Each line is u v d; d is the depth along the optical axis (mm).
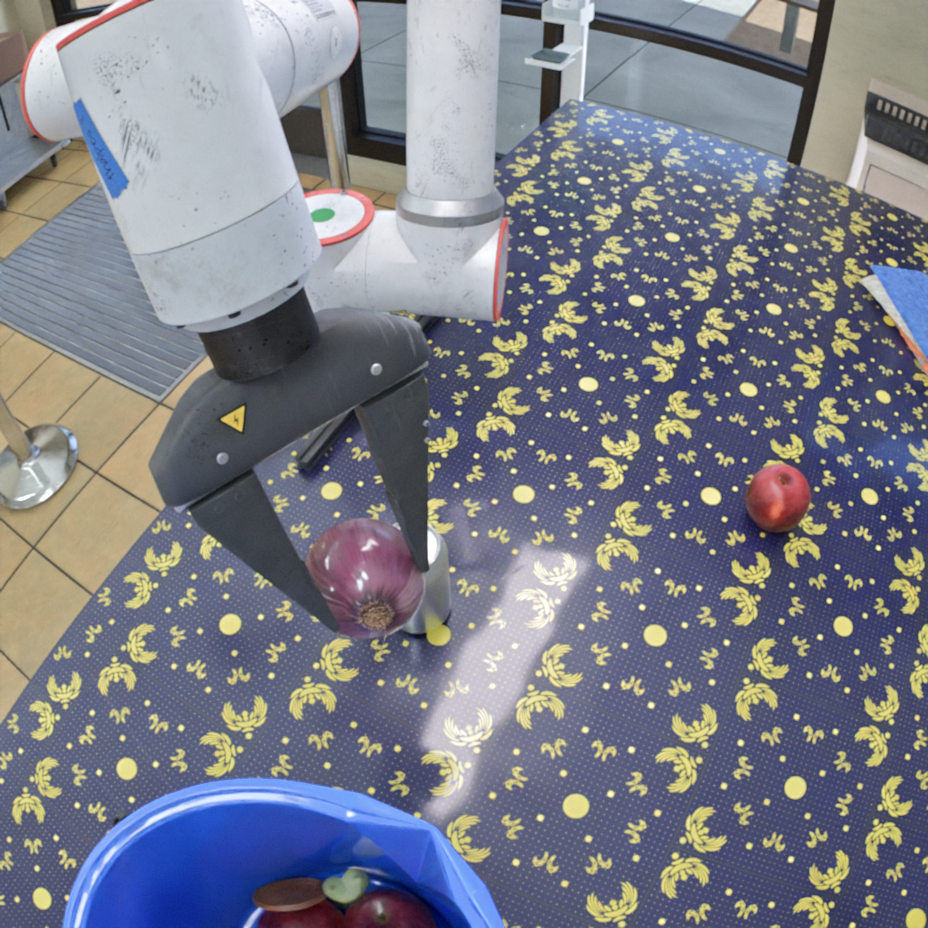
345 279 756
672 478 828
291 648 703
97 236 2798
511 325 993
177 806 358
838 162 1861
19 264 2728
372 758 633
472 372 937
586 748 636
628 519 794
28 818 563
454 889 335
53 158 3269
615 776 618
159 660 690
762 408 895
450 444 863
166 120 220
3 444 2060
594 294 1035
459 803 606
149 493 1934
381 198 2841
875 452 848
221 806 363
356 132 2825
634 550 769
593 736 644
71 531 1852
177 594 739
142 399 2163
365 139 2797
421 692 675
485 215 708
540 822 593
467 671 688
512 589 743
